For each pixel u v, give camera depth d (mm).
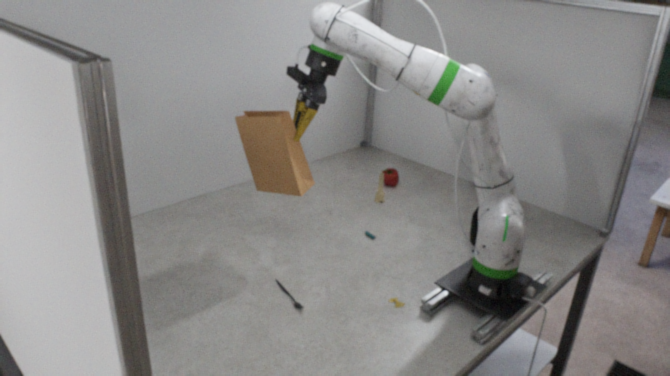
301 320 1474
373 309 1535
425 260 1796
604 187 2007
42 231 665
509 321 1509
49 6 1543
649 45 1766
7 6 1464
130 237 526
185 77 1951
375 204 2179
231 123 2170
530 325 2839
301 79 1489
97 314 576
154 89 1878
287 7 2179
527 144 2192
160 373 1261
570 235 2006
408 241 1910
